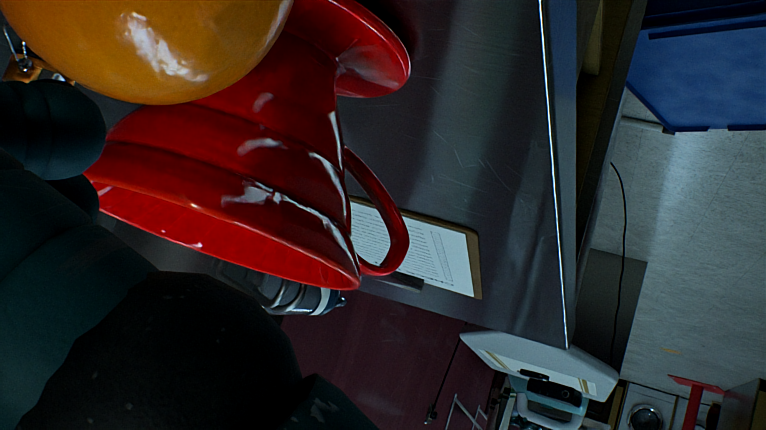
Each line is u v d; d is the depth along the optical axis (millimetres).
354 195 581
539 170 396
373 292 1159
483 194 470
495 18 261
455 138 389
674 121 1680
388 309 1857
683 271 4091
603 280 4155
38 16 178
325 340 1489
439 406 2820
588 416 3986
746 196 2824
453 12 266
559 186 419
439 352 2575
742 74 1409
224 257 345
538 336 1050
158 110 261
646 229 3585
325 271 322
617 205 3382
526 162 390
